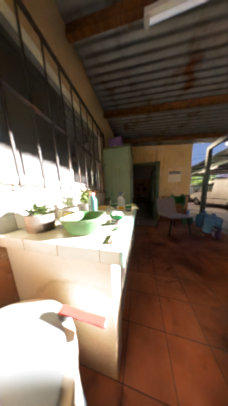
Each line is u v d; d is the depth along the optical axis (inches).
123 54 34.18
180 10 22.37
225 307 25.09
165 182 99.19
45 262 14.61
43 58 21.06
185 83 41.94
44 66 21.30
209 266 39.15
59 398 6.03
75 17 27.67
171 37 30.03
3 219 15.95
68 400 5.98
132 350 18.51
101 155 53.31
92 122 42.71
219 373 15.96
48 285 15.43
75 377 6.76
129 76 40.44
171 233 72.35
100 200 55.01
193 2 21.50
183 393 14.43
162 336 20.24
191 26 27.78
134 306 25.77
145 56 34.55
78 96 33.25
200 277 34.15
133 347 18.87
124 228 17.25
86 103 40.73
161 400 13.97
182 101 48.84
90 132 48.78
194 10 25.46
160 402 13.84
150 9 22.79
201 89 43.65
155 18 23.38
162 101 50.32
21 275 16.77
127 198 58.27
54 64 25.53
